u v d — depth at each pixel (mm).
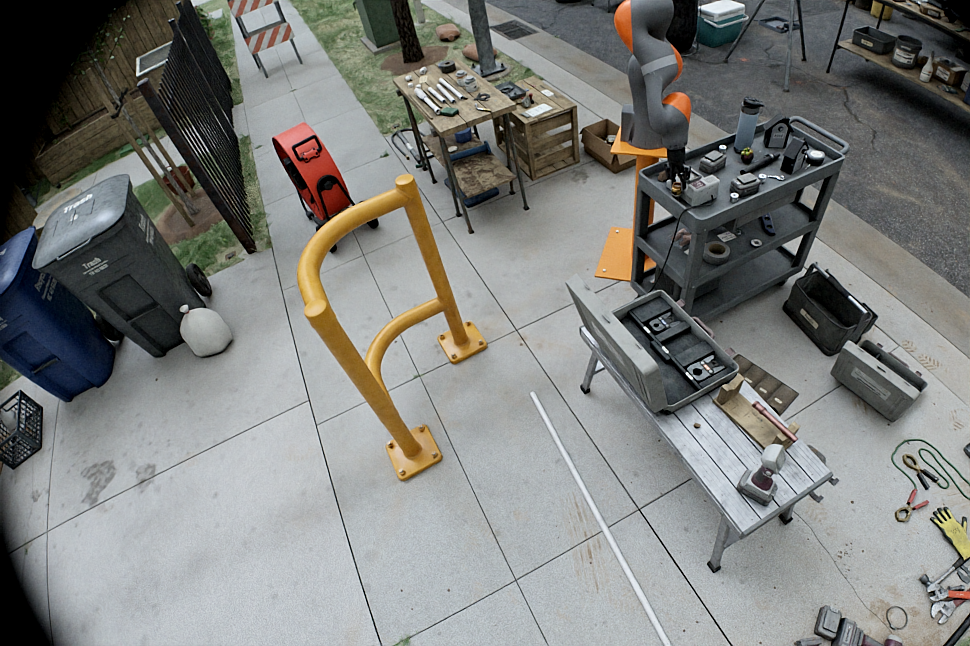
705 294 2572
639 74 2077
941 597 1670
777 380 2377
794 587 1829
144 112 5296
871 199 3133
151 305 2776
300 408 2642
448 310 2489
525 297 2932
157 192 4407
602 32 5325
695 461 1676
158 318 2861
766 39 4841
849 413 2232
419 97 3011
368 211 1893
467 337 2735
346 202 3360
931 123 3646
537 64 4930
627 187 3456
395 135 4349
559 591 1942
